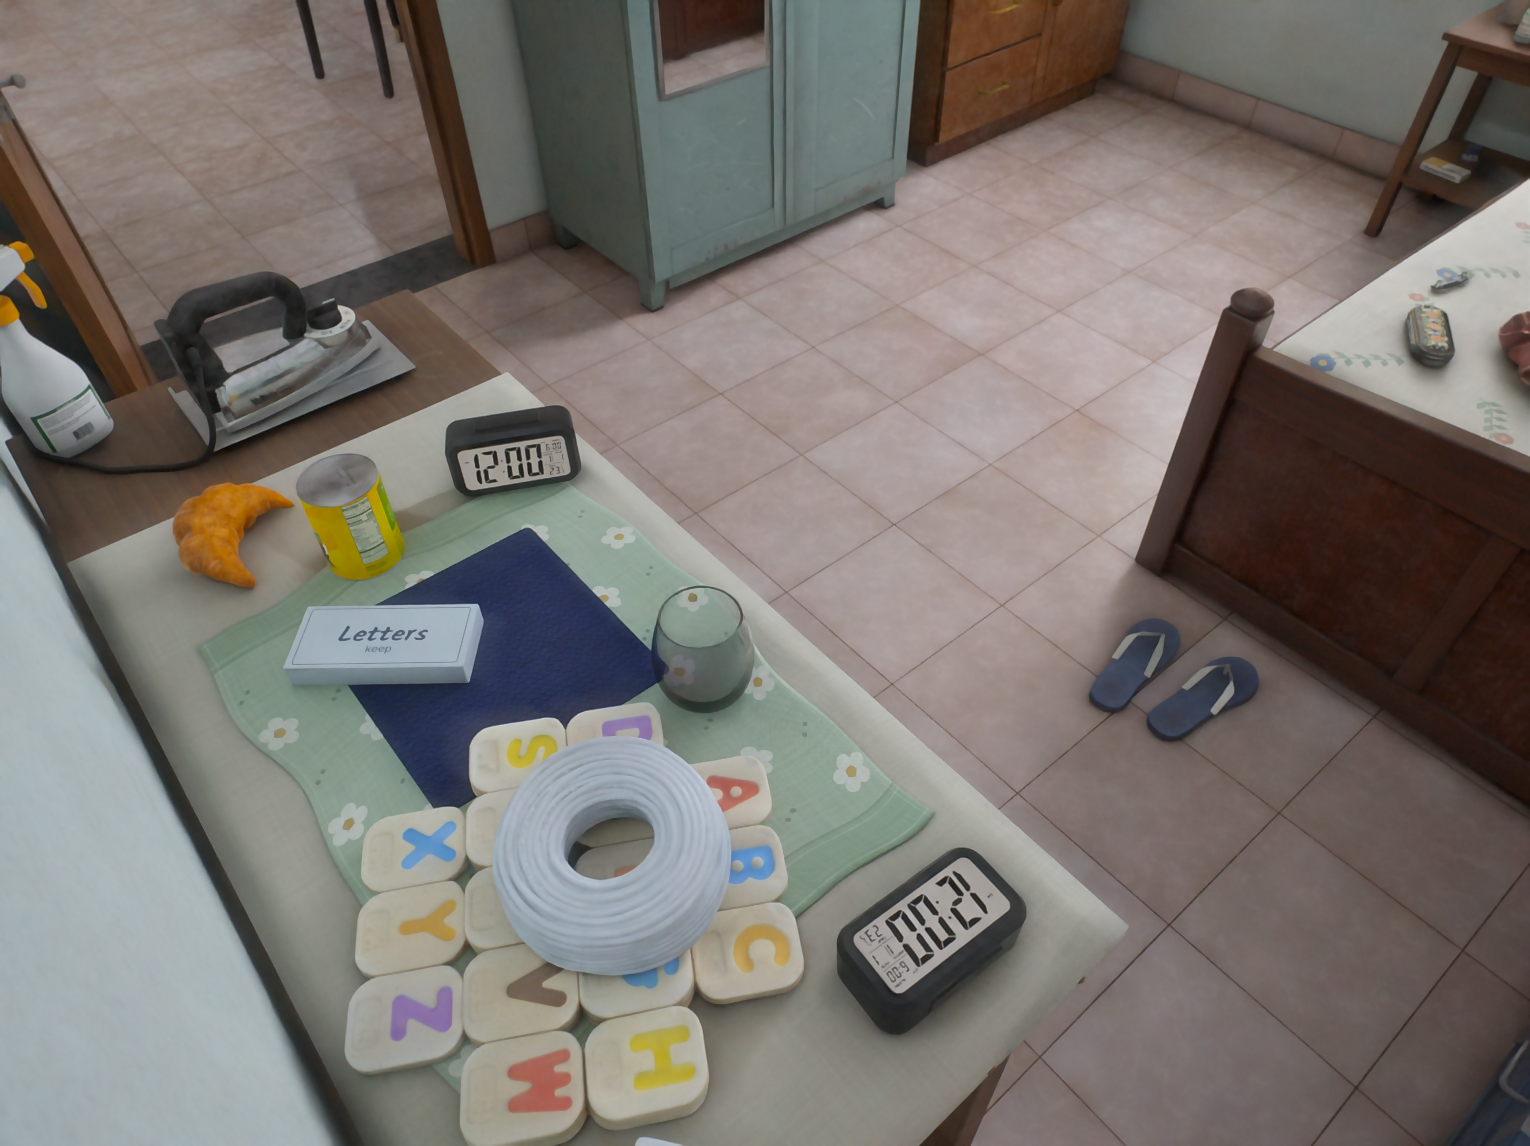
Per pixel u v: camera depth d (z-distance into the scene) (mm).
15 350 1110
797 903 801
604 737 809
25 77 3944
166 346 1146
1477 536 1599
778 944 769
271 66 4008
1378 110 3227
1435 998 1541
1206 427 1859
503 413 1107
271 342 1220
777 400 2546
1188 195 3235
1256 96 3491
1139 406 2514
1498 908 1635
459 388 1280
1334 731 1864
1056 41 3370
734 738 906
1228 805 1763
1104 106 3690
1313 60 3303
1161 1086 1460
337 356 1255
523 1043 712
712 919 760
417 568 1052
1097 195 3243
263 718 926
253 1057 587
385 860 817
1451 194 2837
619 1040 713
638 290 2895
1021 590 2105
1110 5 3446
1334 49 3242
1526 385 1677
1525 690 1658
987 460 2383
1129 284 2889
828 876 816
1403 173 2904
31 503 1252
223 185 3342
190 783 886
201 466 1183
